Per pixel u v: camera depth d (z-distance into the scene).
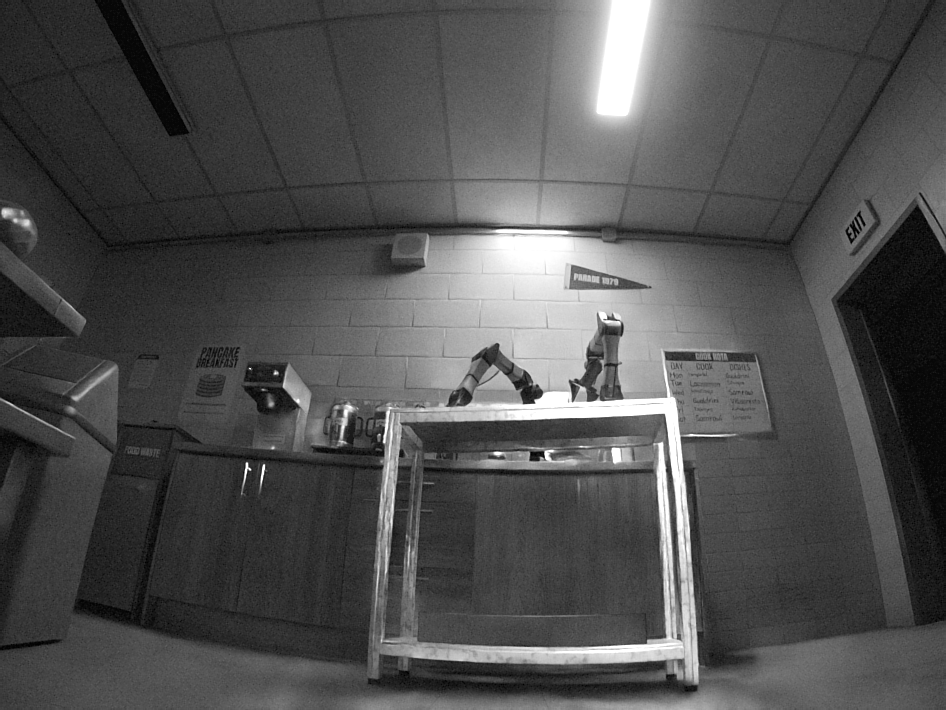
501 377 3.082
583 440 1.974
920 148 2.119
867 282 2.807
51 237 3.058
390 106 2.753
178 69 2.383
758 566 2.489
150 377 3.078
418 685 1.424
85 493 1.156
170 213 3.451
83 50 2.165
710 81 2.503
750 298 3.380
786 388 3.029
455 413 1.762
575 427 1.880
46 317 0.827
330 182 3.286
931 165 2.058
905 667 1.071
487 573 1.984
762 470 2.764
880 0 1.907
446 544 2.043
